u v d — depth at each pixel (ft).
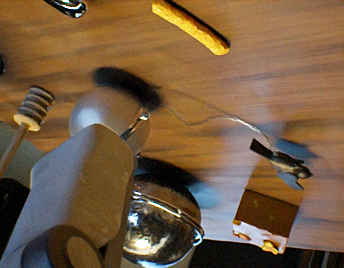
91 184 0.331
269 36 1.004
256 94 1.164
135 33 1.138
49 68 1.380
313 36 0.965
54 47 1.292
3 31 1.313
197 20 1.038
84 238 0.287
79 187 0.322
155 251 1.536
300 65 1.040
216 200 1.680
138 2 1.055
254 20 0.984
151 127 1.445
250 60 1.079
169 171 1.628
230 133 1.330
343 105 1.092
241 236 1.577
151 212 1.530
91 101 1.236
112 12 1.108
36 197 0.334
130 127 1.227
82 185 0.325
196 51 1.116
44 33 1.258
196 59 1.137
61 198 0.314
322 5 0.900
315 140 1.227
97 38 1.200
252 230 1.524
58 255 0.262
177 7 1.028
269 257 9.101
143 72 1.246
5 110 1.686
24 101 1.468
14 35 1.311
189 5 1.012
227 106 1.239
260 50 1.045
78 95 1.442
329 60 1.001
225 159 1.446
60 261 0.260
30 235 0.293
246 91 1.167
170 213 1.541
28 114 1.451
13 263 0.268
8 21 1.270
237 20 1.000
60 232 0.273
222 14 1.001
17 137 1.437
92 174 0.339
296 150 1.289
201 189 1.653
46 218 0.301
